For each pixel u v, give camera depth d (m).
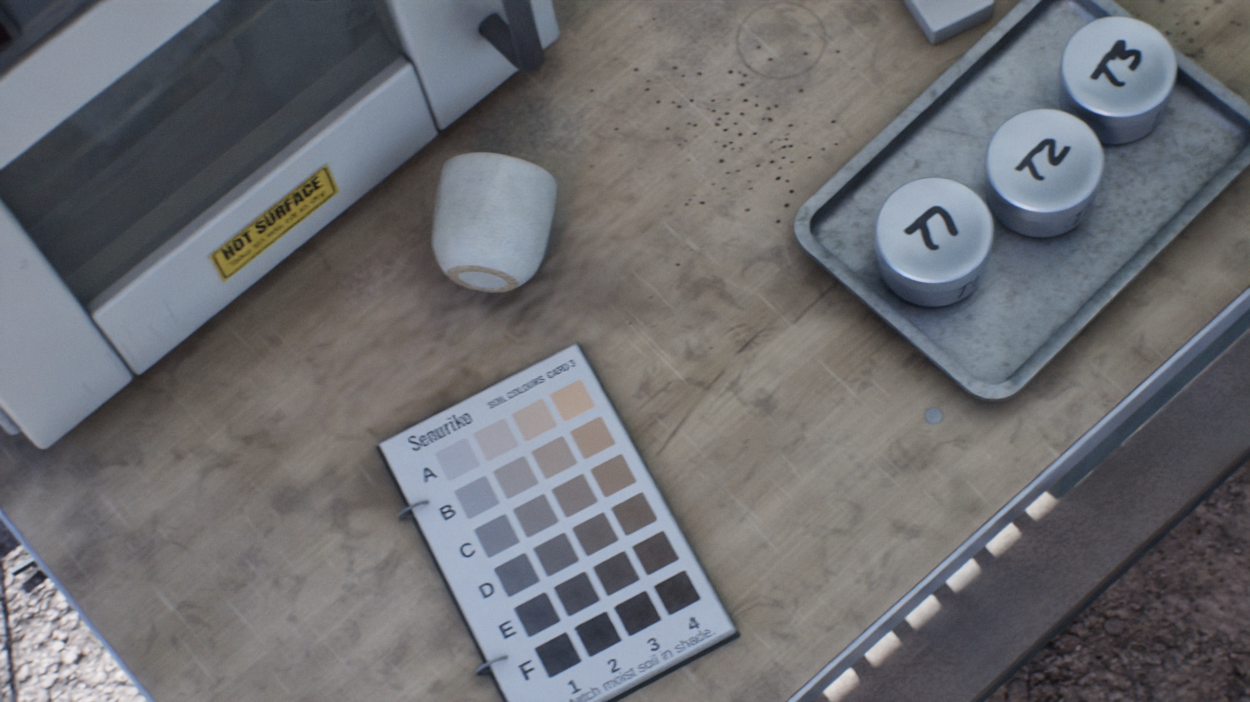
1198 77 1.191
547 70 1.251
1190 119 1.198
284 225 1.177
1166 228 1.160
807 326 1.176
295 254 1.223
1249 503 1.946
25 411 1.134
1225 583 1.921
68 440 1.194
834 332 1.174
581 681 1.109
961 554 1.125
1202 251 1.170
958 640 1.710
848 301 1.180
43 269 1.060
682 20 1.254
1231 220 1.175
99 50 0.977
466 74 1.197
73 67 0.973
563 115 1.239
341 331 1.202
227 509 1.170
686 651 1.109
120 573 1.162
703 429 1.160
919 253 1.145
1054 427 1.142
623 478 1.147
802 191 1.207
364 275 1.214
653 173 1.220
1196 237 1.174
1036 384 1.152
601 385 1.174
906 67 1.229
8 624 2.017
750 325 1.180
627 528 1.136
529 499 1.148
